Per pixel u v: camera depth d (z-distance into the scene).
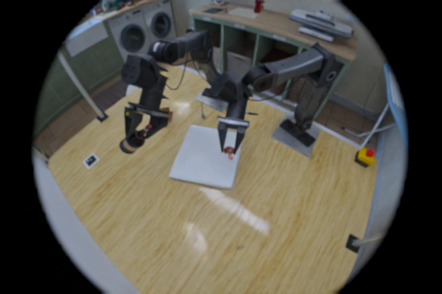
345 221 0.605
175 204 0.658
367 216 0.609
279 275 0.515
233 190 0.689
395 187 1.111
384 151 1.572
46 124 1.960
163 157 0.780
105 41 2.089
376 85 1.704
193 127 0.847
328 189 0.684
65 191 0.676
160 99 0.470
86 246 0.483
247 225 0.612
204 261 0.545
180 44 0.465
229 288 0.497
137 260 0.540
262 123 0.895
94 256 0.470
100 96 2.287
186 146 0.788
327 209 0.636
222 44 2.003
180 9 2.609
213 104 0.969
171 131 0.868
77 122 2.016
